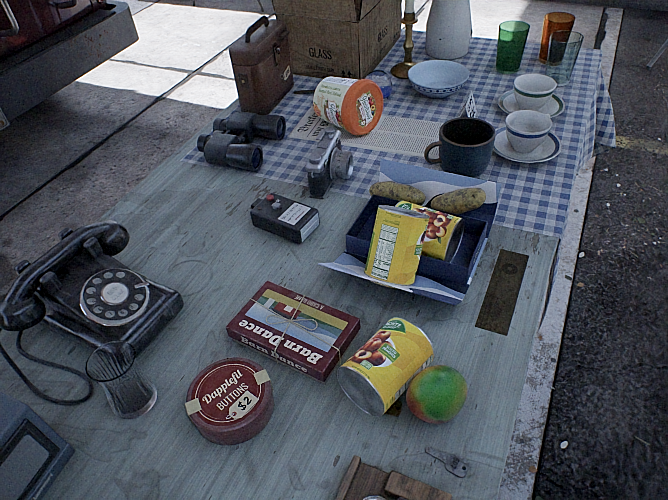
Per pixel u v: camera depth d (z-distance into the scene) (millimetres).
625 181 2165
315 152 954
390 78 1308
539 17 3439
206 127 1194
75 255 762
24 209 2289
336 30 1230
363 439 637
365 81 1065
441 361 709
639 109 2555
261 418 639
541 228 884
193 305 810
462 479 595
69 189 2376
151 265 880
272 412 671
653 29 3195
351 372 627
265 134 1116
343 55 1265
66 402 694
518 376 685
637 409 1449
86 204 2287
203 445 644
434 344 730
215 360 734
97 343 718
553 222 892
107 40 2328
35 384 724
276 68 1201
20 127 2818
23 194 2370
